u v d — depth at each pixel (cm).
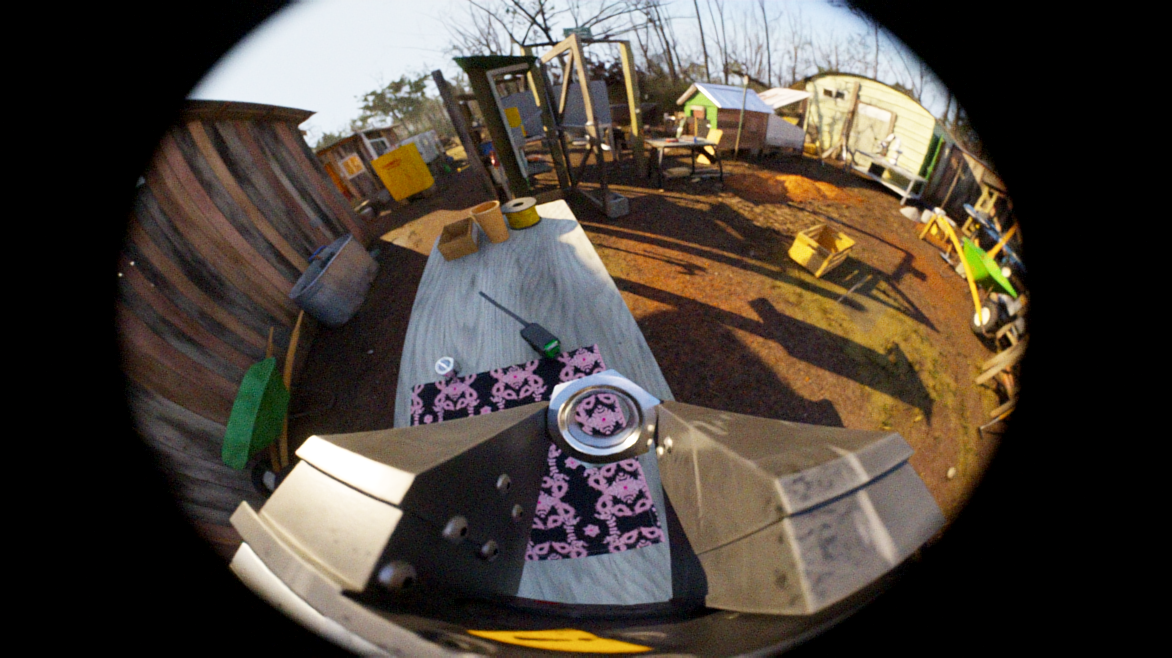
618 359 42.7
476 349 49.4
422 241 278.6
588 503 27.4
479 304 58.2
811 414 85.4
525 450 6.4
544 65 142.0
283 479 64.6
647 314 147.0
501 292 59.6
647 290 159.6
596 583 17.9
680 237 191.9
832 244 143.3
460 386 44.0
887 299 108.5
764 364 110.4
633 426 8.8
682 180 272.0
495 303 47.2
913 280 108.1
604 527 24.4
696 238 188.0
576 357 44.3
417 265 239.3
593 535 23.7
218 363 78.0
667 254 180.0
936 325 76.3
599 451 8.3
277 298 155.2
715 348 123.5
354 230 294.7
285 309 163.6
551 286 57.8
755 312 132.4
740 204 216.6
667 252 181.6
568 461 32.3
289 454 106.9
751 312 133.0
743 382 107.4
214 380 69.8
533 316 52.7
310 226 207.4
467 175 480.5
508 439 5.4
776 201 216.5
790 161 317.3
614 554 21.1
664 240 192.2
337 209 257.6
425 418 40.2
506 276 63.4
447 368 46.8
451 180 484.6
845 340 103.3
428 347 52.0
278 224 157.5
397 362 155.3
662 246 187.3
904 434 52.4
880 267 128.4
